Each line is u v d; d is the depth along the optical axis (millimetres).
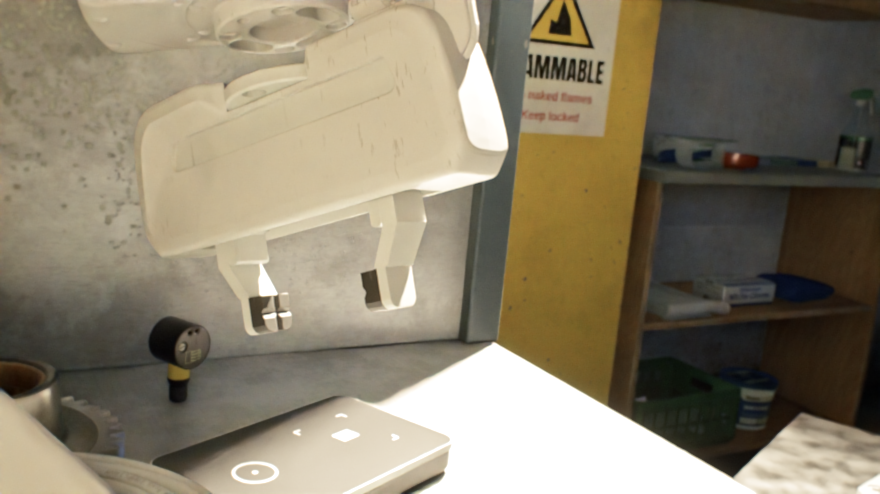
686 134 2708
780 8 2620
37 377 473
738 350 3047
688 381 2724
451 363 715
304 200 385
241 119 411
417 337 757
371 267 720
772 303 2629
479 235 748
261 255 435
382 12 359
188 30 422
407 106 351
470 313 761
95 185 602
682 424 2464
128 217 618
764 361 3088
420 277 745
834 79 2981
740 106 2794
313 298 701
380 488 465
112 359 634
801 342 2953
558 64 1838
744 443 2588
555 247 1942
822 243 2875
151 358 648
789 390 2999
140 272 630
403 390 645
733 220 2893
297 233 682
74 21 572
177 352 565
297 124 390
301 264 689
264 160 399
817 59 2919
